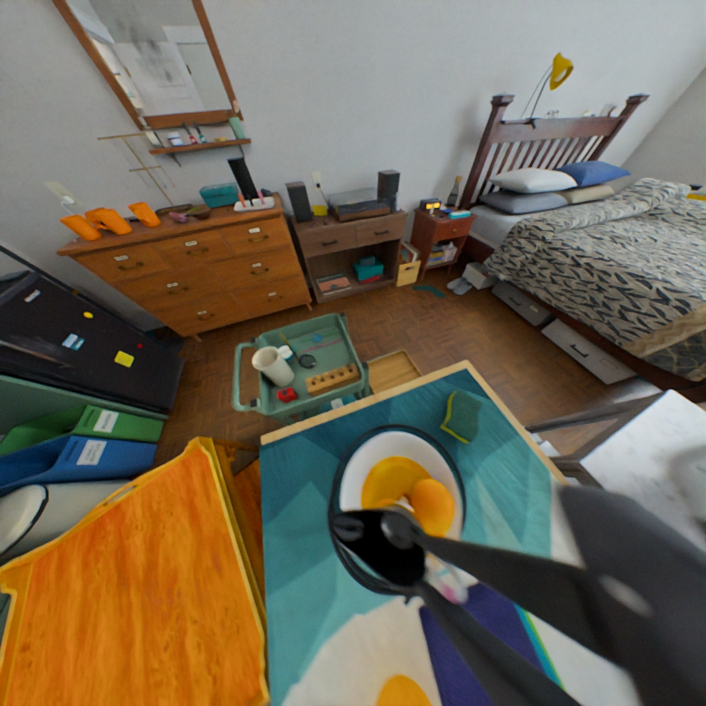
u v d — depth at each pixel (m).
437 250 1.747
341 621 0.247
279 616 0.252
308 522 0.313
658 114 1.716
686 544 0.058
